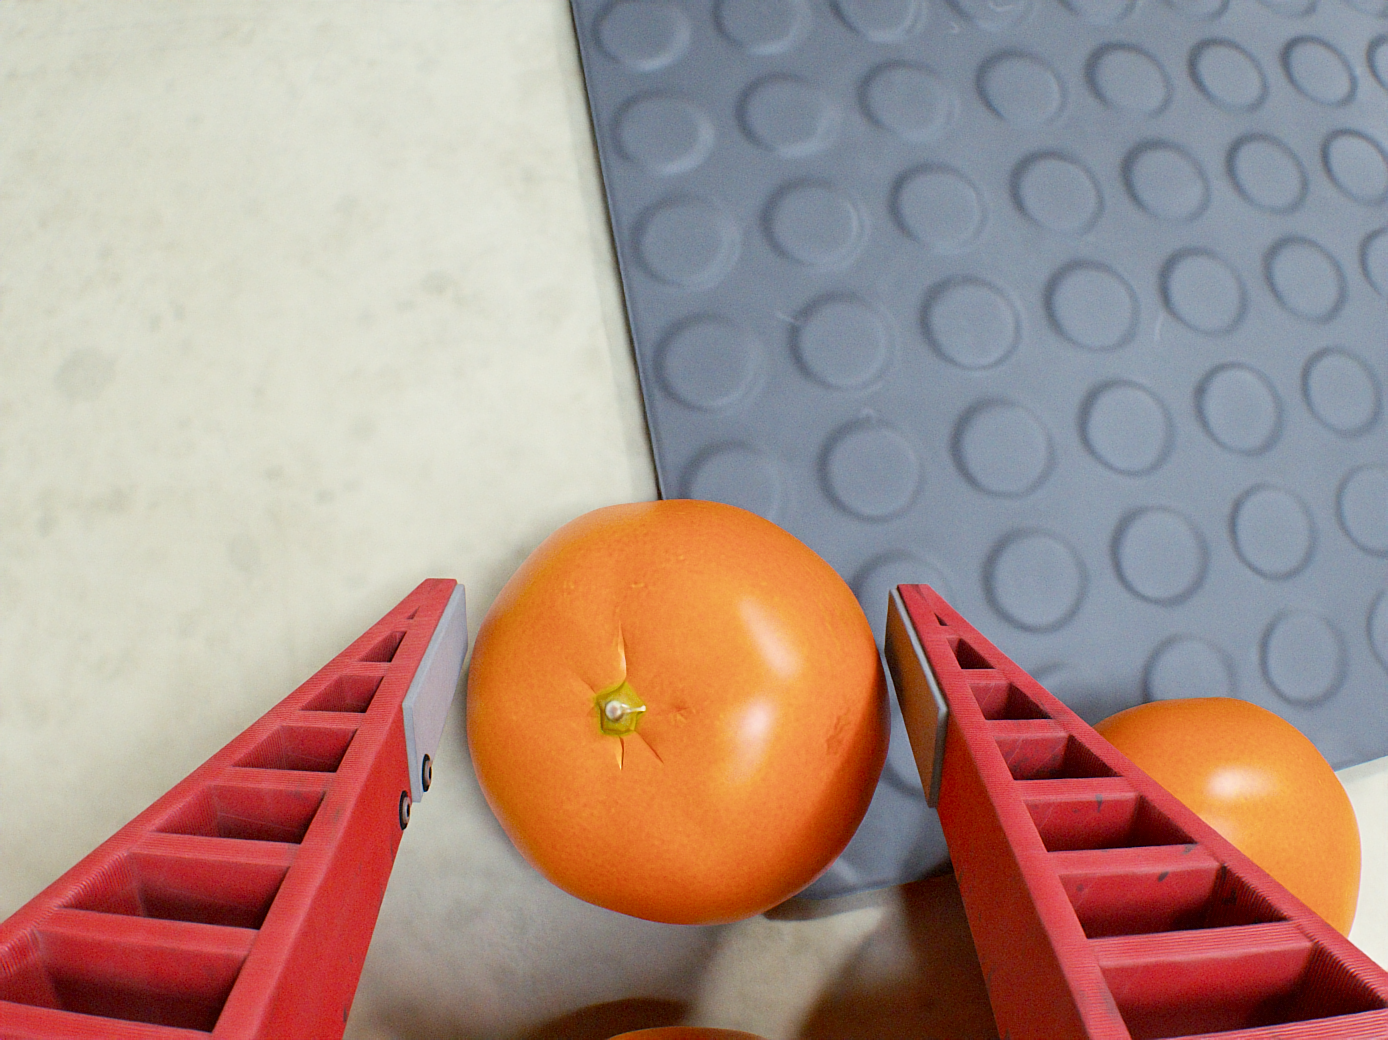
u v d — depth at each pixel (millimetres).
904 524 183
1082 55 203
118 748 176
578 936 172
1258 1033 76
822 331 190
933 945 173
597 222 197
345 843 102
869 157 197
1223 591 182
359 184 198
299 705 124
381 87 203
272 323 192
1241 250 195
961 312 191
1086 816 109
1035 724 123
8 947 82
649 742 139
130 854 96
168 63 204
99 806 174
